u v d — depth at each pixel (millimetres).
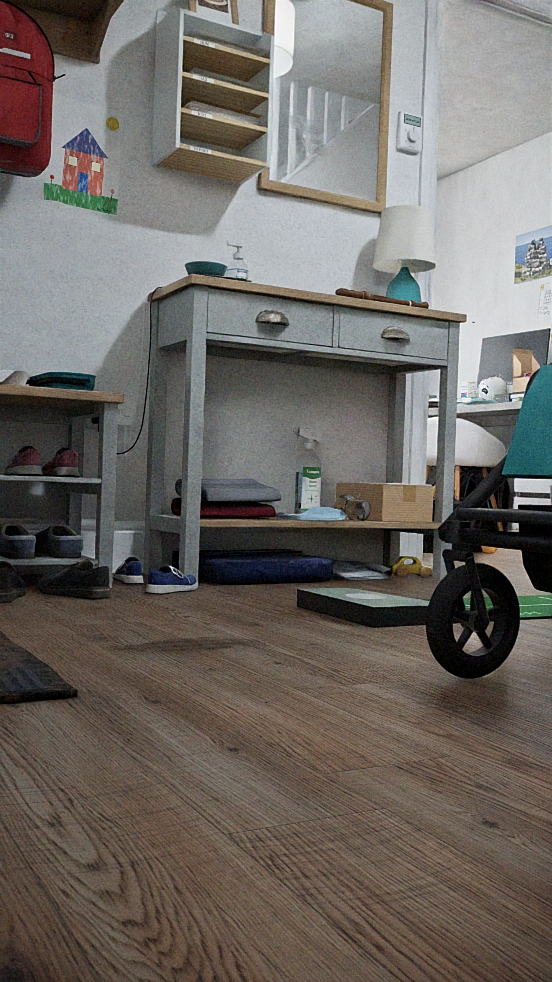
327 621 1854
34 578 2423
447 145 5954
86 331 2576
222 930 570
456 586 1311
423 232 2837
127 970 520
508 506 5905
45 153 2345
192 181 2714
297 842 713
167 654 1450
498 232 6056
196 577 2399
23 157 2302
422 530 2856
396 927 581
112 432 2269
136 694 1177
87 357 2579
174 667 1352
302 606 2034
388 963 537
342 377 2976
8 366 2478
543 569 1263
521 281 5829
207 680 1273
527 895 634
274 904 607
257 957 539
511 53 4666
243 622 1802
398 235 2829
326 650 1533
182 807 780
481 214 6208
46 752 919
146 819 749
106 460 2264
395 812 786
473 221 6278
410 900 620
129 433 2643
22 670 1247
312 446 2826
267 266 2837
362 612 1826
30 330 2503
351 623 1838
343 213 2961
